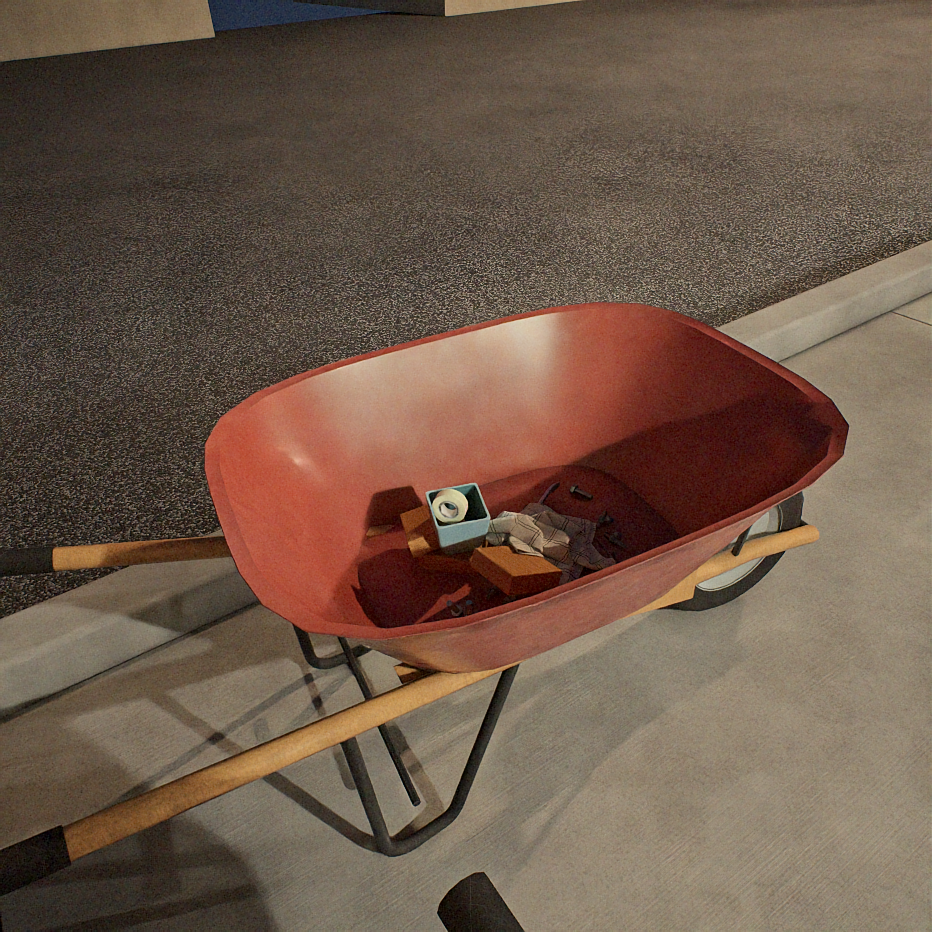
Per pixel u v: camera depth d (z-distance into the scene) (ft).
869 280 8.656
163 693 4.840
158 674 4.968
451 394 4.471
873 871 3.744
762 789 4.121
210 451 3.555
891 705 4.513
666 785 4.166
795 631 5.009
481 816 4.071
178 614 5.152
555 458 4.741
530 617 2.885
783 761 4.250
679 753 4.321
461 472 4.566
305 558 3.537
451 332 4.443
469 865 3.862
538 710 4.602
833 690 4.618
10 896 3.845
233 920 3.700
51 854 2.519
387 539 4.269
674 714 4.533
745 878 3.746
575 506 4.414
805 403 3.675
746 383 4.003
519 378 4.612
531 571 3.658
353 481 4.263
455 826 4.033
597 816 4.041
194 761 4.428
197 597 5.173
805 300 8.298
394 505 4.413
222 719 4.657
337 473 4.206
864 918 3.573
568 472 4.687
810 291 8.486
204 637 5.213
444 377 4.439
